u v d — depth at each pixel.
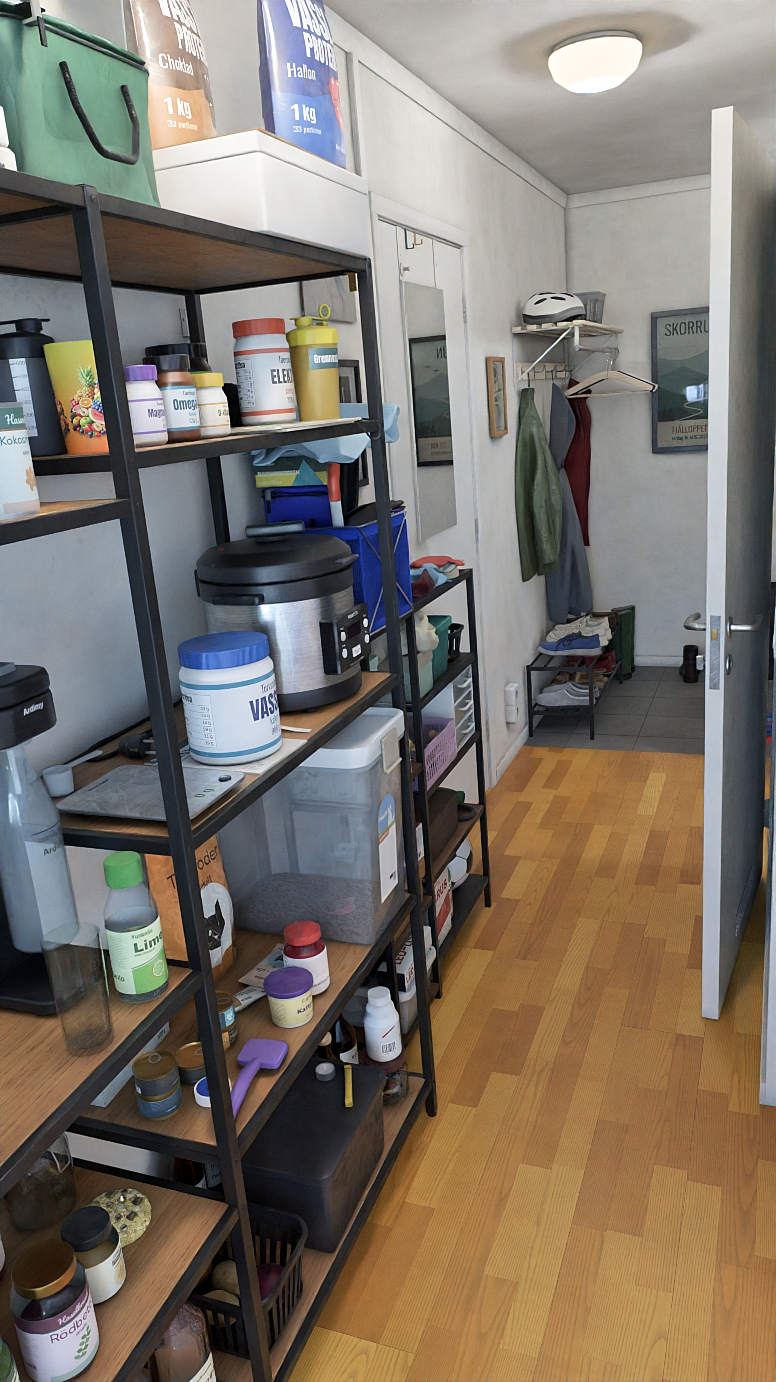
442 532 3.417
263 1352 1.495
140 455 1.146
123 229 1.223
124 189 1.264
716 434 2.092
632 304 5.122
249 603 1.651
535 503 4.366
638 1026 2.505
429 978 2.788
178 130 1.454
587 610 4.971
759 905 3.023
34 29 1.116
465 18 2.558
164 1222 1.395
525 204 4.345
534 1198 2.001
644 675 5.461
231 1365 1.594
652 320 5.090
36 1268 1.159
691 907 3.043
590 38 2.740
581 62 2.772
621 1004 2.599
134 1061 1.496
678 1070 2.335
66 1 1.577
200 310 1.893
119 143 1.259
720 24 2.761
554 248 4.908
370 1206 1.894
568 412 4.779
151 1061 1.498
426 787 2.526
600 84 2.845
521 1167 2.084
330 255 1.605
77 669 1.649
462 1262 1.868
